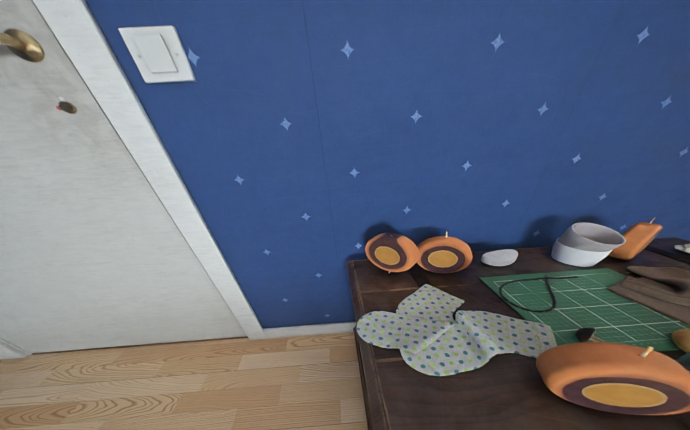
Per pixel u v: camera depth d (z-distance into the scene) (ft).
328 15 1.191
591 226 1.749
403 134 1.570
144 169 1.569
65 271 2.129
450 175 1.775
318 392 2.276
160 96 1.357
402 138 1.586
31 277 2.148
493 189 1.873
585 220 2.130
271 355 2.710
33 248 1.955
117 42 1.204
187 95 1.362
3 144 1.465
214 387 2.383
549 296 1.435
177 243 2.014
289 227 1.977
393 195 1.850
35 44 1.185
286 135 1.529
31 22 1.145
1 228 1.823
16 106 1.349
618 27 1.292
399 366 1.057
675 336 1.066
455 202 1.926
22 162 1.536
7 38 1.105
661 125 1.640
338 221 1.970
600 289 1.471
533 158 1.732
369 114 1.483
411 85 1.400
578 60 1.375
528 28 1.271
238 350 2.804
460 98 1.459
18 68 1.247
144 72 1.265
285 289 2.457
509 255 1.820
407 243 1.509
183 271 2.219
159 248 2.035
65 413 2.222
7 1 1.098
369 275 1.789
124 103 1.335
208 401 2.253
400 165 1.702
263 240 2.044
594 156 1.752
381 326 1.284
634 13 1.260
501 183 1.844
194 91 1.352
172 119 1.433
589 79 1.439
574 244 1.677
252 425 2.037
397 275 1.767
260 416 2.102
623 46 1.347
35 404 2.320
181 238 1.985
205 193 1.742
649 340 1.103
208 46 1.236
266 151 1.583
